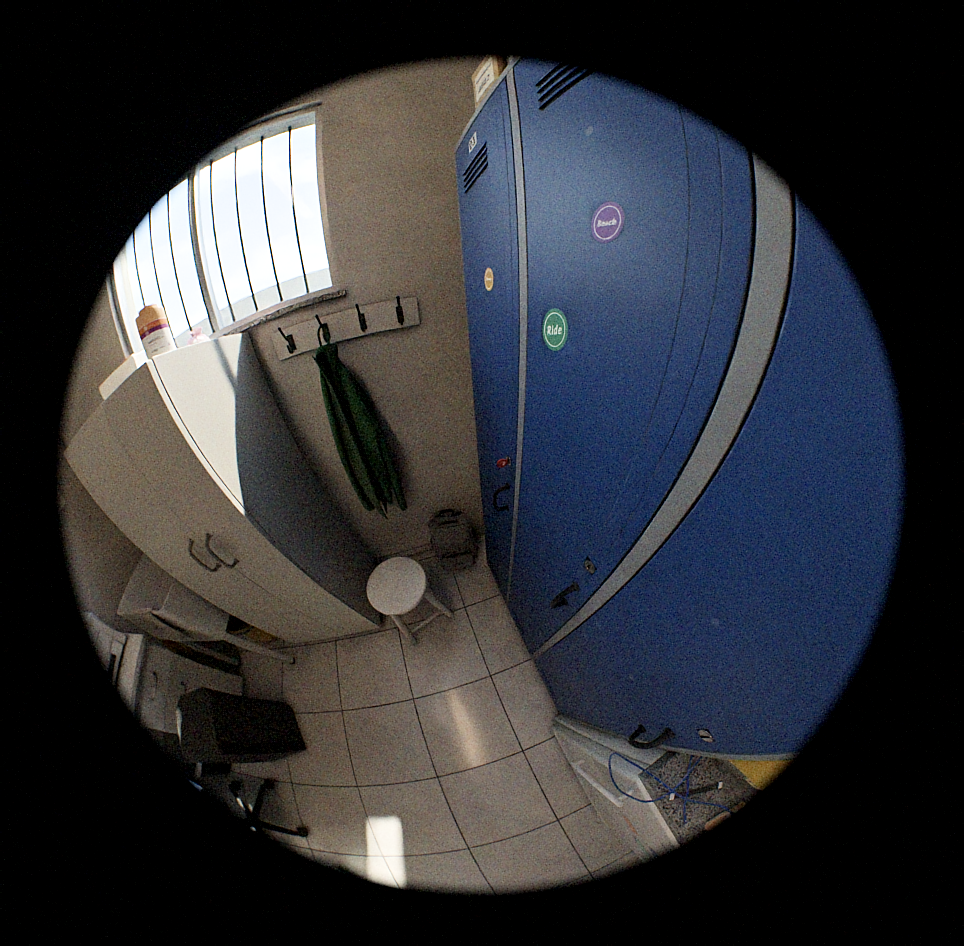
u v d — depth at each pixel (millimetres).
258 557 499
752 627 94
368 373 751
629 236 115
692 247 79
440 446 1059
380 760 544
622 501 238
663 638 194
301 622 785
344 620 879
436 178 390
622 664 273
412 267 578
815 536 56
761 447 90
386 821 290
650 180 67
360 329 633
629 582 247
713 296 86
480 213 285
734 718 80
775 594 80
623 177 81
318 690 769
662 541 191
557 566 443
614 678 297
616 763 218
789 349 55
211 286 339
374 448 797
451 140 294
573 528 354
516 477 537
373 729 662
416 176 369
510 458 541
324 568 744
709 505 137
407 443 988
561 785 444
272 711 526
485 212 271
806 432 59
